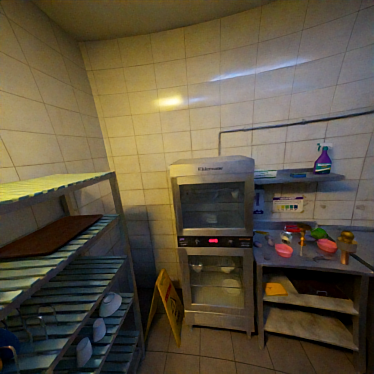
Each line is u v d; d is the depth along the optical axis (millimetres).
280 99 1451
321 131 1481
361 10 1291
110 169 1823
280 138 1529
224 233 1315
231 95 1485
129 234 2022
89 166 1517
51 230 994
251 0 1271
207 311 1543
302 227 1268
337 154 1515
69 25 1374
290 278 1578
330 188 1595
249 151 1590
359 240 1510
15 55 1066
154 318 1831
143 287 2214
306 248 1444
